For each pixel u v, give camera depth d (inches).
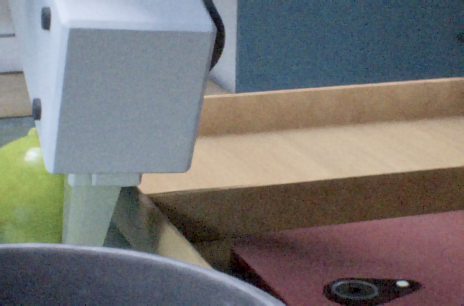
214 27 11.66
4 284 4.65
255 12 115.83
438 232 15.21
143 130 12.09
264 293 4.26
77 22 11.24
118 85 11.71
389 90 21.57
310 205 16.25
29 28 13.21
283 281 13.59
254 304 4.20
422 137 20.93
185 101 12.02
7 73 123.69
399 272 13.90
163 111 12.02
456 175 16.92
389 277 13.75
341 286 13.36
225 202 15.80
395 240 14.91
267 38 116.99
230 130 20.72
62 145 11.95
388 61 122.23
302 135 20.94
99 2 11.60
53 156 12.01
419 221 15.60
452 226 15.44
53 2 11.69
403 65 122.95
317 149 20.11
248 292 4.25
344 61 120.53
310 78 119.76
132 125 12.02
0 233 14.70
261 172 18.82
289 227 16.23
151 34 11.47
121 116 11.93
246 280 14.19
